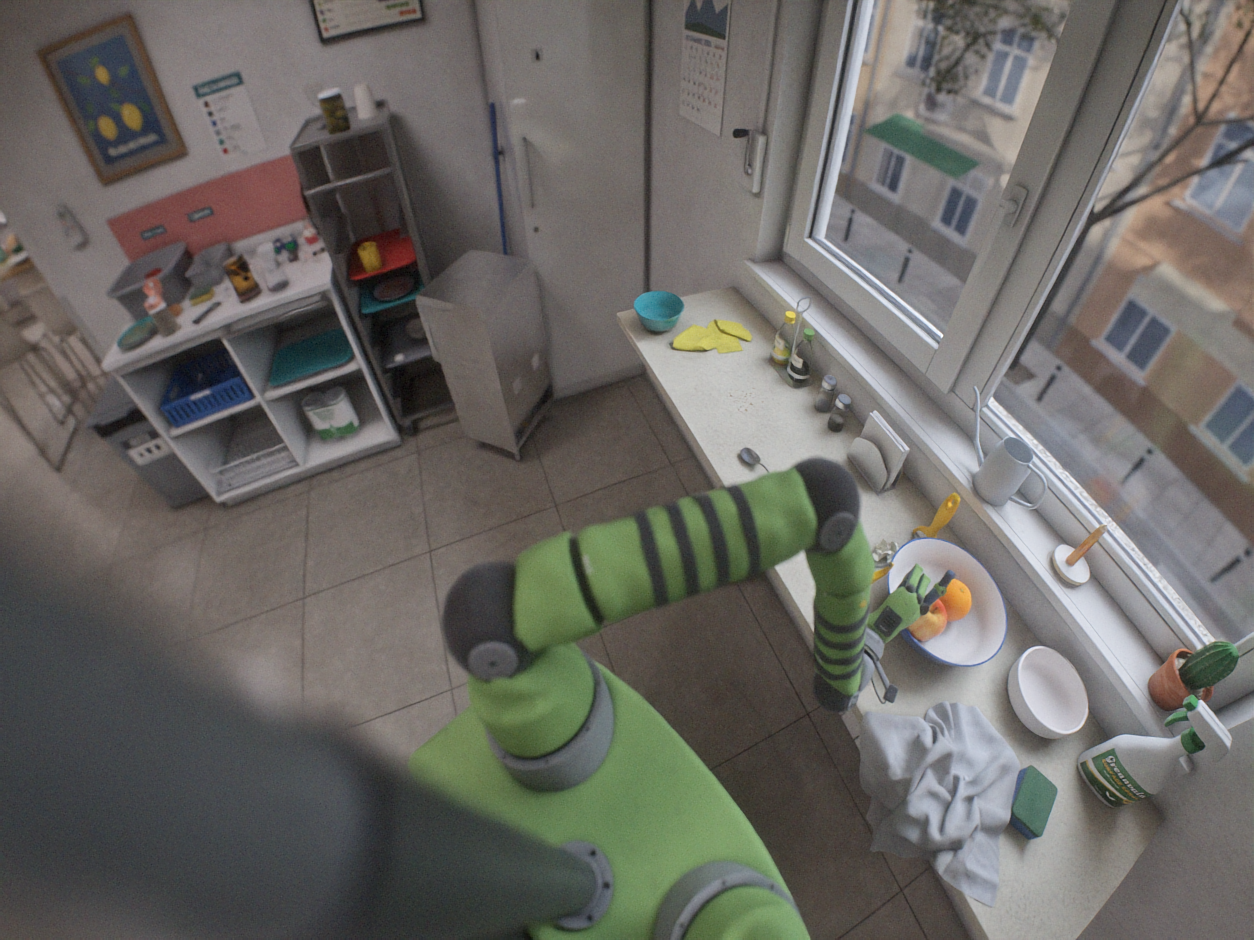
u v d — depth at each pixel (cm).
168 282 156.9
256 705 6.8
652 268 225.5
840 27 95.2
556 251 203.3
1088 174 62.2
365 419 237.6
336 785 8.0
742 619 186.6
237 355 170.7
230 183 169.5
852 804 145.8
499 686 49.5
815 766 153.6
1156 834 64.7
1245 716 50.5
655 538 49.3
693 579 49.4
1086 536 79.8
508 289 182.6
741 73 122.3
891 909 126.3
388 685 167.1
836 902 128.6
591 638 181.2
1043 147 66.2
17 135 114.2
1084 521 79.9
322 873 7.0
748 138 122.7
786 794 148.5
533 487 224.8
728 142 139.1
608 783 58.5
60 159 128.2
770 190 131.1
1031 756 72.3
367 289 204.9
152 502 214.8
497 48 147.1
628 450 239.6
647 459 236.2
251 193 176.3
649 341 141.1
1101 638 72.1
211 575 190.6
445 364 200.5
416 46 170.9
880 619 75.9
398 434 238.9
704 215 166.4
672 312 146.8
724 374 132.4
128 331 150.7
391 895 8.7
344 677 167.7
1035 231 74.1
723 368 134.0
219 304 162.2
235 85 148.4
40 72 107.9
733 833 55.0
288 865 6.2
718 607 189.7
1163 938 63.1
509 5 134.9
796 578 94.6
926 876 131.2
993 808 66.8
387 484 224.7
